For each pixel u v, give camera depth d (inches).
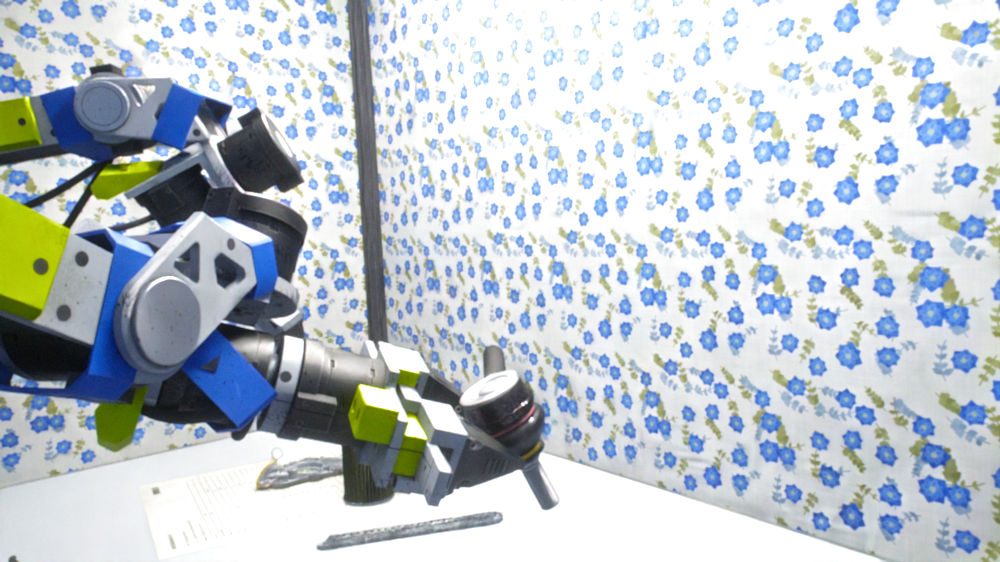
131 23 48.43
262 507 39.34
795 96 31.73
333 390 17.25
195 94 25.03
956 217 27.46
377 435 16.04
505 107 46.23
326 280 57.42
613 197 40.01
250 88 53.32
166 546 35.10
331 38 57.12
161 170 25.71
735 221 34.42
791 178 32.16
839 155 30.51
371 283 58.67
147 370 13.46
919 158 28.24
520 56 44.78
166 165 26.07
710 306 35.85
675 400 37.96
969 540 28.11
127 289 13.17
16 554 35.31
